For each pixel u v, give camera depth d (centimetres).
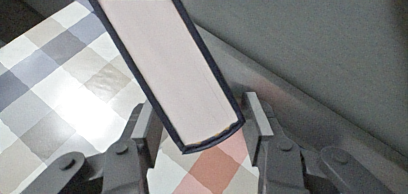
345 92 25.7
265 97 34.0
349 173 6.5
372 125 26.9
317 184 7.2
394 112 23.4
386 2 16.4
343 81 24.6
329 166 6.7
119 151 7.2
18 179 31.2
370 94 23.6
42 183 6.4
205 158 34.5
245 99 10.6
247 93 10.9
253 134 9.0
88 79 39.2
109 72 40.1
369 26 18.5
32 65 39.6
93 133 34.9
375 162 28.5
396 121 24.1
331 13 19.7
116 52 42.2
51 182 6.4
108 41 43.3
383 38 18.5
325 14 20.1
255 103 10.1
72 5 46.6
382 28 17.9
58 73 39.3
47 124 35.0
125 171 6.7
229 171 33.8
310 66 26.1
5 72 38.5
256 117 9.1
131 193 5.5
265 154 7.8
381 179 30.6
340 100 27.2
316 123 30.4
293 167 6.7
